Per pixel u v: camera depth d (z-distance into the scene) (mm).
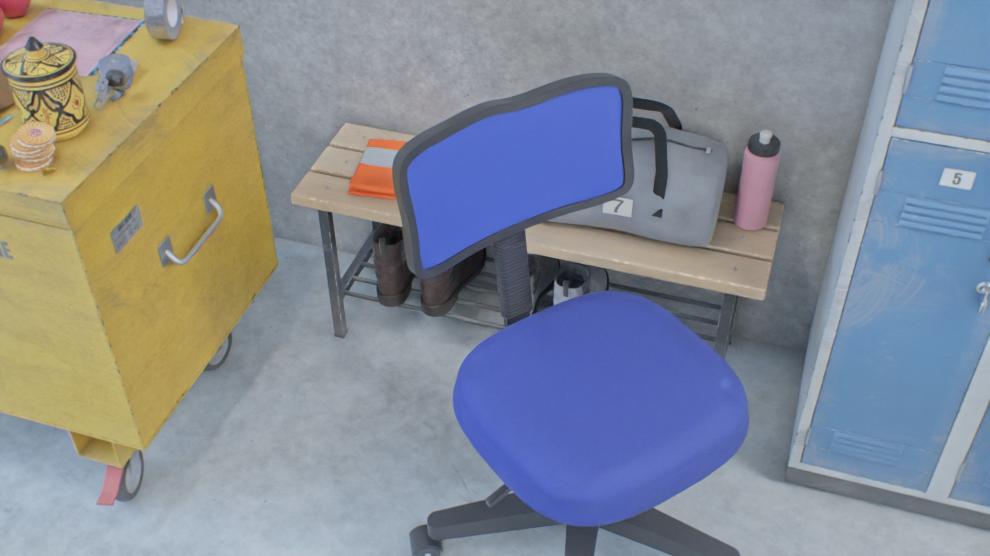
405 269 2661
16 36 2167
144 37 2168
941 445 2215
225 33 2178
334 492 2441
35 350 2095
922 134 1799
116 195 1930
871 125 2016
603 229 2422
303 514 2398
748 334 2788
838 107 2314
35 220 1845
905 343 2080
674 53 2352
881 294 2026
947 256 1931
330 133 2791
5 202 1820
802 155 2413
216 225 2224
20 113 1872
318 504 2417
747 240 2392
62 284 1936
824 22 2206
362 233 2982
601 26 2365
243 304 2487
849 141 2357
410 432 2569
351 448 2534
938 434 2199
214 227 2218
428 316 2858
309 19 2588
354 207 2484
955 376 2093
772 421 2591
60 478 2472
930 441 2217
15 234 1886
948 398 2132
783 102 2346
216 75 2158
